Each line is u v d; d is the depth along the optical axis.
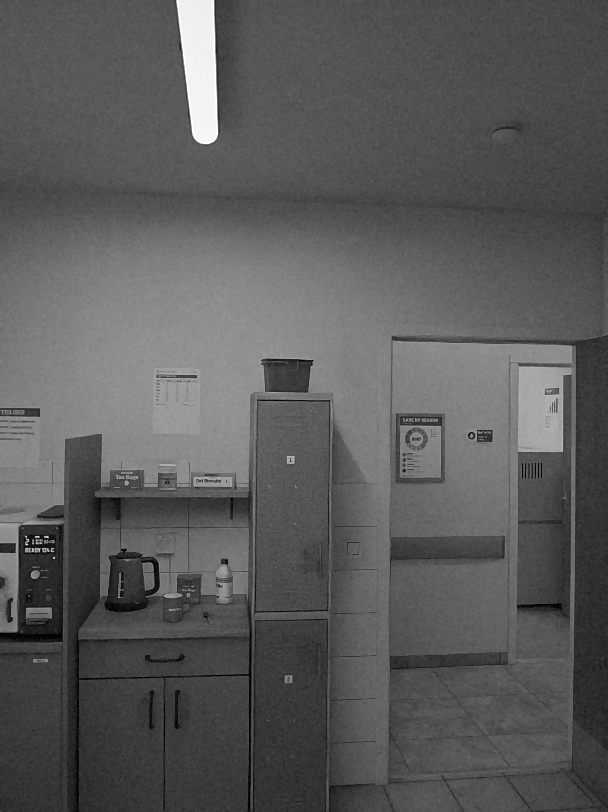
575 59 1.838
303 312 3.115
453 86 2.008
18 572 2.399
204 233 3.073
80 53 1.836
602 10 1.608
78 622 2.547
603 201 3.061
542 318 3.240
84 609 2.656
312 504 2.645
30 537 2.399
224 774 2.561
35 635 2.441
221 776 2.559
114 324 3.022
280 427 2.637
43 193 2.999
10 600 2.361
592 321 3.268
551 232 3.253
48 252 2.997
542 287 3.243
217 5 1.615
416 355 4.627
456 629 4.622
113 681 2.523
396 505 4.592
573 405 3.356
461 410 4.654
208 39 1.655
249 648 2.819
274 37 1.754
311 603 2.637
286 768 2.615
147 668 2.538
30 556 2.398
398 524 4.591
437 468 4.621
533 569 6.042
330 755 3.091
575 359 3.318
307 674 2.630
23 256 2.984
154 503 3.026
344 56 1.846
